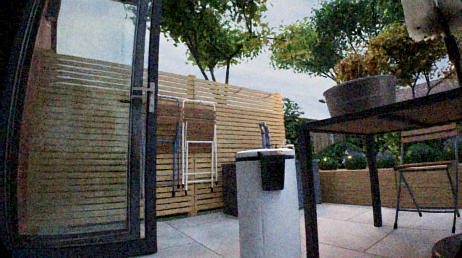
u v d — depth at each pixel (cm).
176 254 131.4
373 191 161.9
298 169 254.9
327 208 241.5
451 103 78.8
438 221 143.0
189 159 248.0
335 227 168.6
